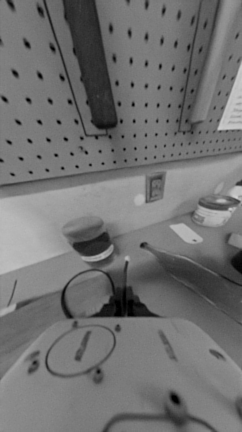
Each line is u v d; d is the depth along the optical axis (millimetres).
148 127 220
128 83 172
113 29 138
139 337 59
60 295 210
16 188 215
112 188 296
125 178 293
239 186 427
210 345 56
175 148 271
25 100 144
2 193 211
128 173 288
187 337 60
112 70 157
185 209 505
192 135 268
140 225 445
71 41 132
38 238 299
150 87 185
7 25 112
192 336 61
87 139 194
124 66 160
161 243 370
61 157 195
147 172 309
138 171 296
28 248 306
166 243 368
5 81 131
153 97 194
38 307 196
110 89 133
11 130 154
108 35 139
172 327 68
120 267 305
